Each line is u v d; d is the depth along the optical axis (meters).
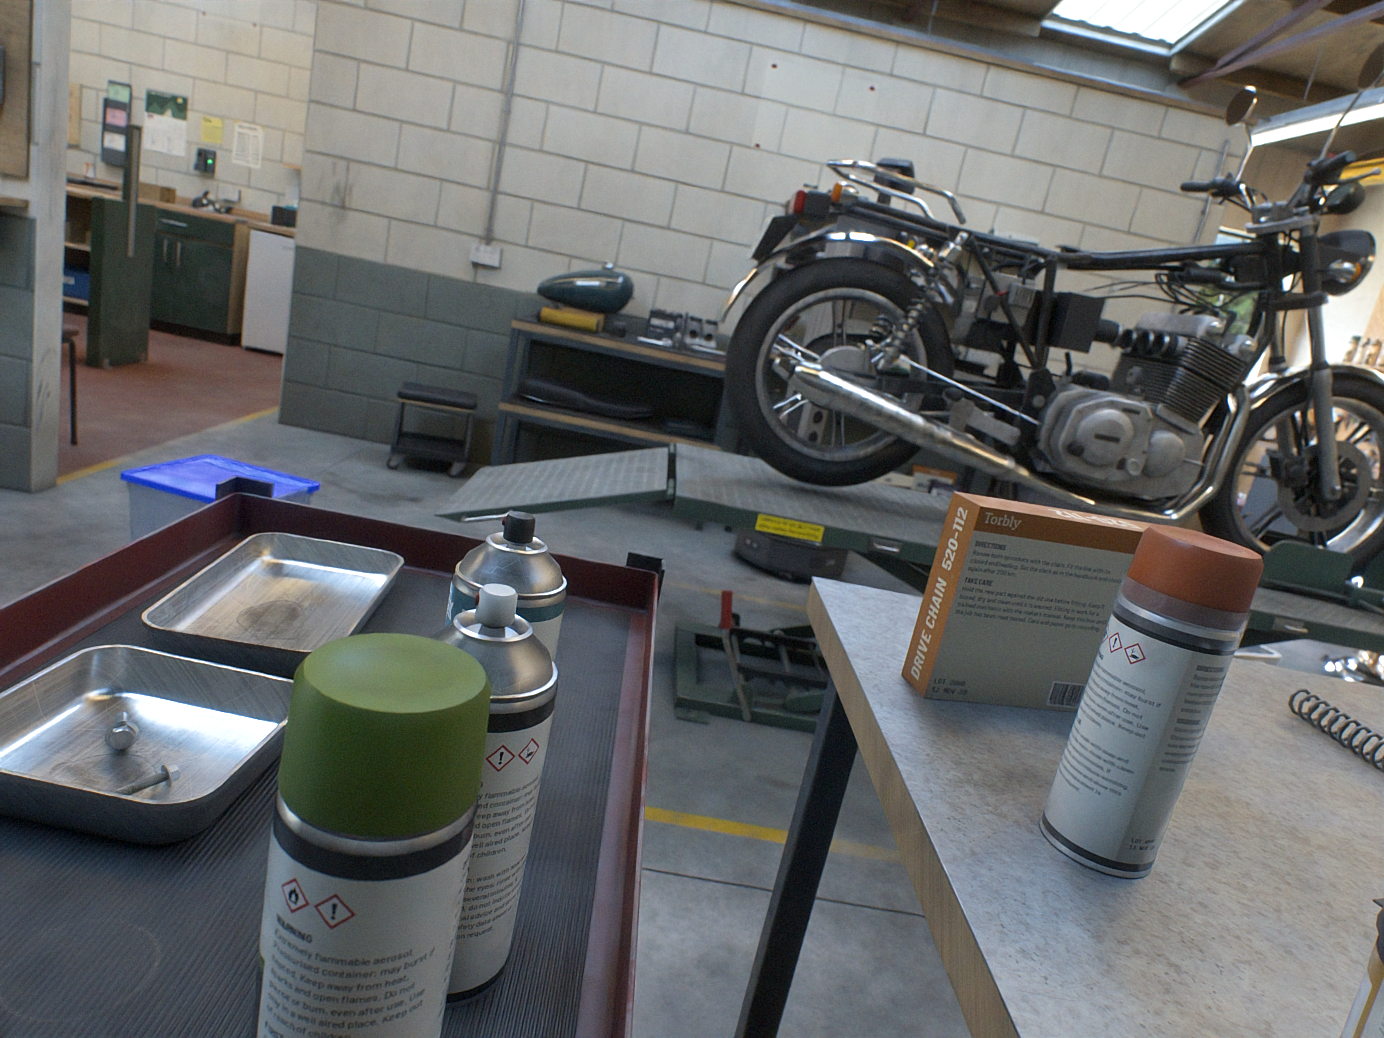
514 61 4.301
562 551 3.672
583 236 4.530
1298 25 5.886
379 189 4.460
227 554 0.791
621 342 4.177
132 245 5.182
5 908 0.416
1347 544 2.724
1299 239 2.434
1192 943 0.479
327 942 0.284
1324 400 2.527
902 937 1.792
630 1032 0.367
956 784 0.595
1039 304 2.476
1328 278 2.458
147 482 2.520
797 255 4.228
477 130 4.398
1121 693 0.513
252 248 6.403
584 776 0.621
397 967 0.294
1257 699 0.893
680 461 2.727
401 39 4.292
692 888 1.804
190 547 0.833
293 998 0.292
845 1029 1.531
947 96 4.388
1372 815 0.684
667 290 4.603
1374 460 5.720
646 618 0.927
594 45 4.309
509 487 2.610
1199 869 0.554
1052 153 4.461
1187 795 0.651
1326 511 2.653
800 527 2.326
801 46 4.324
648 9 4.272
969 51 4.327
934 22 6.636
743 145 4.433
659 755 2.276
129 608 0.723
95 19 6.554
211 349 6.384
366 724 0.267
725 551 4.157
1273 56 6.295
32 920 0.413
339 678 0.283
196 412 4.608
